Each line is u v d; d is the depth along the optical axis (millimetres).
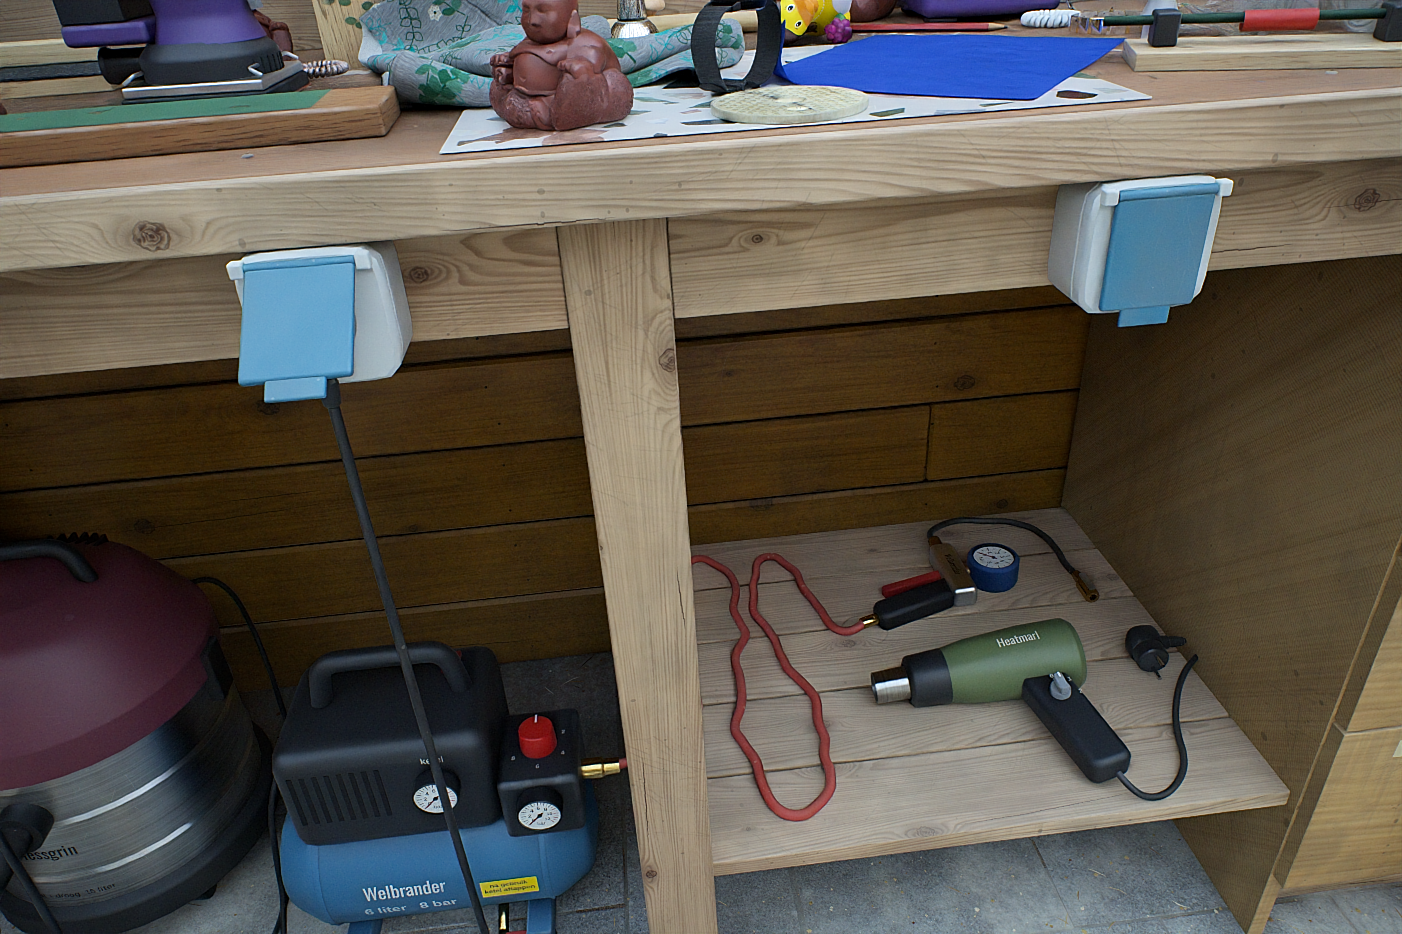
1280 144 568
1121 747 961
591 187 539
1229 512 1017
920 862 1167
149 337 605
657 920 942
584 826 1052
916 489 1414
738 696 1103
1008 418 1369
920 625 1206
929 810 965
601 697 1439
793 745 1048
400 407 1263
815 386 1311
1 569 1043
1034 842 1183
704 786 854
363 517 606
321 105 591
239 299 549
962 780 995
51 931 762
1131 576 1239
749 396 1308
